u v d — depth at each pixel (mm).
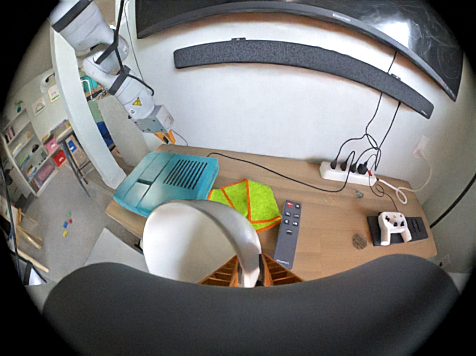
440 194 320
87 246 601
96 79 140
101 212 861
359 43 209
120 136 1033
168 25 219
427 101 158
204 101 452
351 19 136
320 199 384
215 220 98
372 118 322
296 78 342
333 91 334
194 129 543
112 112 848
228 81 391
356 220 321
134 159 1224
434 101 167
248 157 526
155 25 212
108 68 149
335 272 231
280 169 479
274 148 526
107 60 133
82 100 559
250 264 93
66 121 1287
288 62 263
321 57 232
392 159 402
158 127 327
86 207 863
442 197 298
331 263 248
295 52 242
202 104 461
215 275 71
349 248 266
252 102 425
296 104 396
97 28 62
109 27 85
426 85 159
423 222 239
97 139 809
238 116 469
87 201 916
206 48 269
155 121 304
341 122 390
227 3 176
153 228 131
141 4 151
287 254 261
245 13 236
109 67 150
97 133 797
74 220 722
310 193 401
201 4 178
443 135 203
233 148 568
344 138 423
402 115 281
